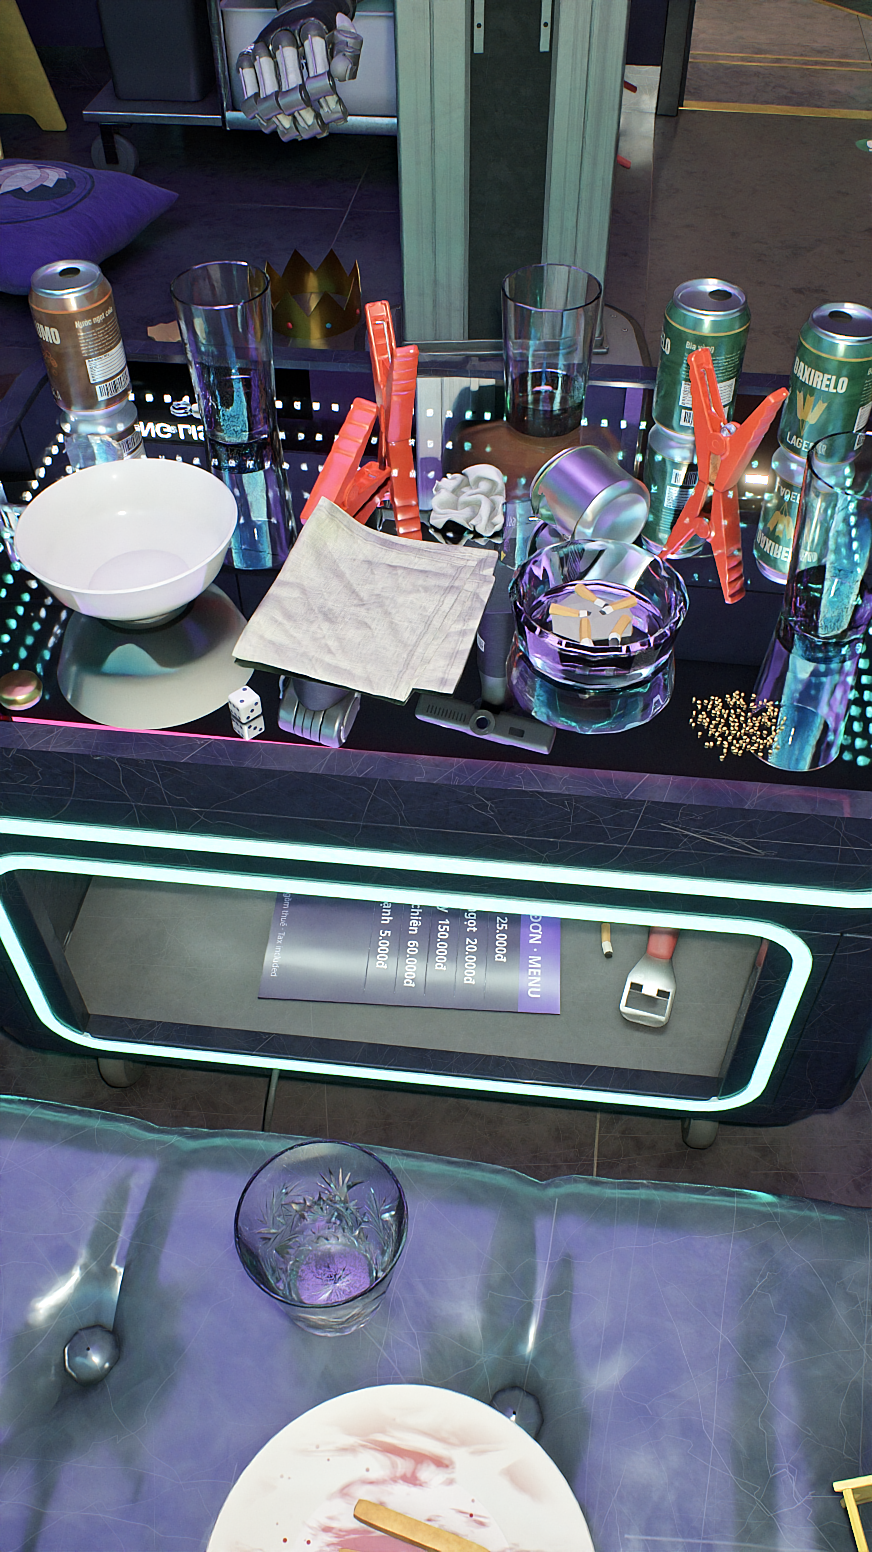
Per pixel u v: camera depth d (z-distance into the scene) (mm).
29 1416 627
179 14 2366
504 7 1327
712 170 2602
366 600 875
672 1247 667
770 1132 1167
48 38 2868
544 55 1365
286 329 2143
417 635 850
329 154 2671
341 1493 586
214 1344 637
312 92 907
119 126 2490
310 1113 1185
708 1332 637
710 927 834
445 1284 658
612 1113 1182
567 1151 1157
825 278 2280
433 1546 563
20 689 817
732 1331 637
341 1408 601
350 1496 585
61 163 2353
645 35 2697
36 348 2136
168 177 2602
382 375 1005
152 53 2428
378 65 2357
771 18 3260
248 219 2461
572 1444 613
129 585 877
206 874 857
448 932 1122
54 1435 616
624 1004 1064
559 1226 682
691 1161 1149
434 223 1505
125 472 893
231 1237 674
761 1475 594
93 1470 600
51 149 2713
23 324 2192
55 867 872
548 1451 617
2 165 2341
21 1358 641
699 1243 667
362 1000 1076
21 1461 605
